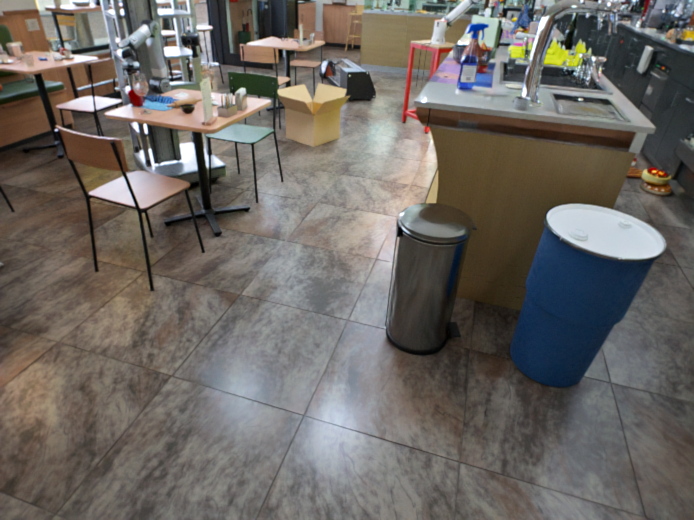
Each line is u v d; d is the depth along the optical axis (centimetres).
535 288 175.2
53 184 341.7
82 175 358.0
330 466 155.9
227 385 184.3
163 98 274.1
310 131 430.4
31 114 408.7
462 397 183.7
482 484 152.5
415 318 192.2
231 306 227.2
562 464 159.9
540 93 216.4
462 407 179.4
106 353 196.8
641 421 177.0
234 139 309.4
